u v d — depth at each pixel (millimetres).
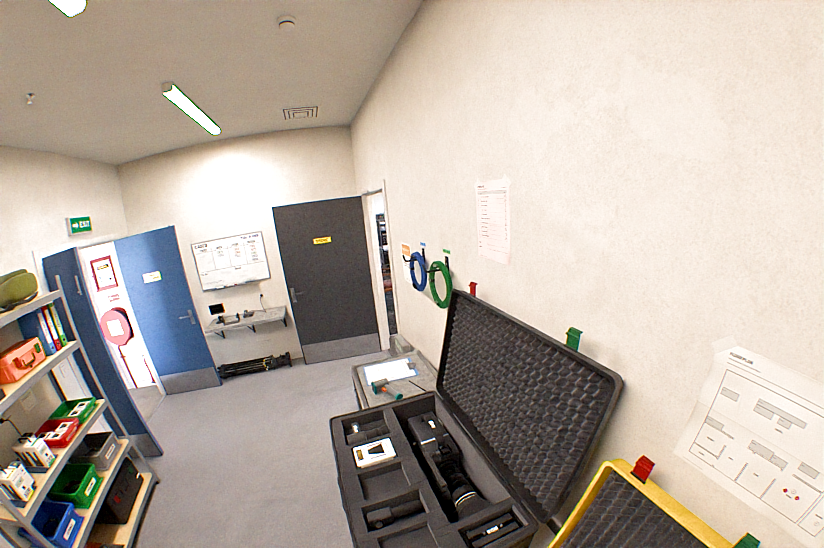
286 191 3218
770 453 256
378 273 3587
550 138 675
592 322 678
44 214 1237
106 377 1663
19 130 690
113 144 1740
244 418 2626
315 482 1922
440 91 1135
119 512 1139
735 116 261
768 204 256
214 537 1363
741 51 198
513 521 719
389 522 793
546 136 685
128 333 2720
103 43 602
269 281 3439
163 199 2682
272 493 1797
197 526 1413
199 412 2675
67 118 963
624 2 339
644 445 545
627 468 515
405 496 848
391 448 1031
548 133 676
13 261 922
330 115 2755
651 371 527
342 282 3443
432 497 822
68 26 371
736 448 326
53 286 1318
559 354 730
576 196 649
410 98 1447
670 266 458
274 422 2584
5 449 579
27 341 852
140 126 1660
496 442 967
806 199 191
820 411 178
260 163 3012
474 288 1094
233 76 1462
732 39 201
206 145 2709
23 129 714
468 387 1150
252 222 3173
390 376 1760
